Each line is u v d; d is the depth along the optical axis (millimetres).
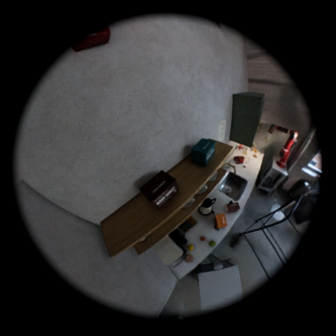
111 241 333
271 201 1271
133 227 378
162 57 240
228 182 1338
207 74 413
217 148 626
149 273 387
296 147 745
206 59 343
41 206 149
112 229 383
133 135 363
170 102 387
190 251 702
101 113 246
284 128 753
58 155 198
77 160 255
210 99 543
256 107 597
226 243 1158
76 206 304
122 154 370
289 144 686
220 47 323
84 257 183
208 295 325
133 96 282
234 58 465
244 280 535
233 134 1045
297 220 637
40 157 149
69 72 108
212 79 458
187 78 362
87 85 168
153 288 271
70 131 202
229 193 1204
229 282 362
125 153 377
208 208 849
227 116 830
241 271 679
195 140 642
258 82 779
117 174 394
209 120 645
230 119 918
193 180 493
